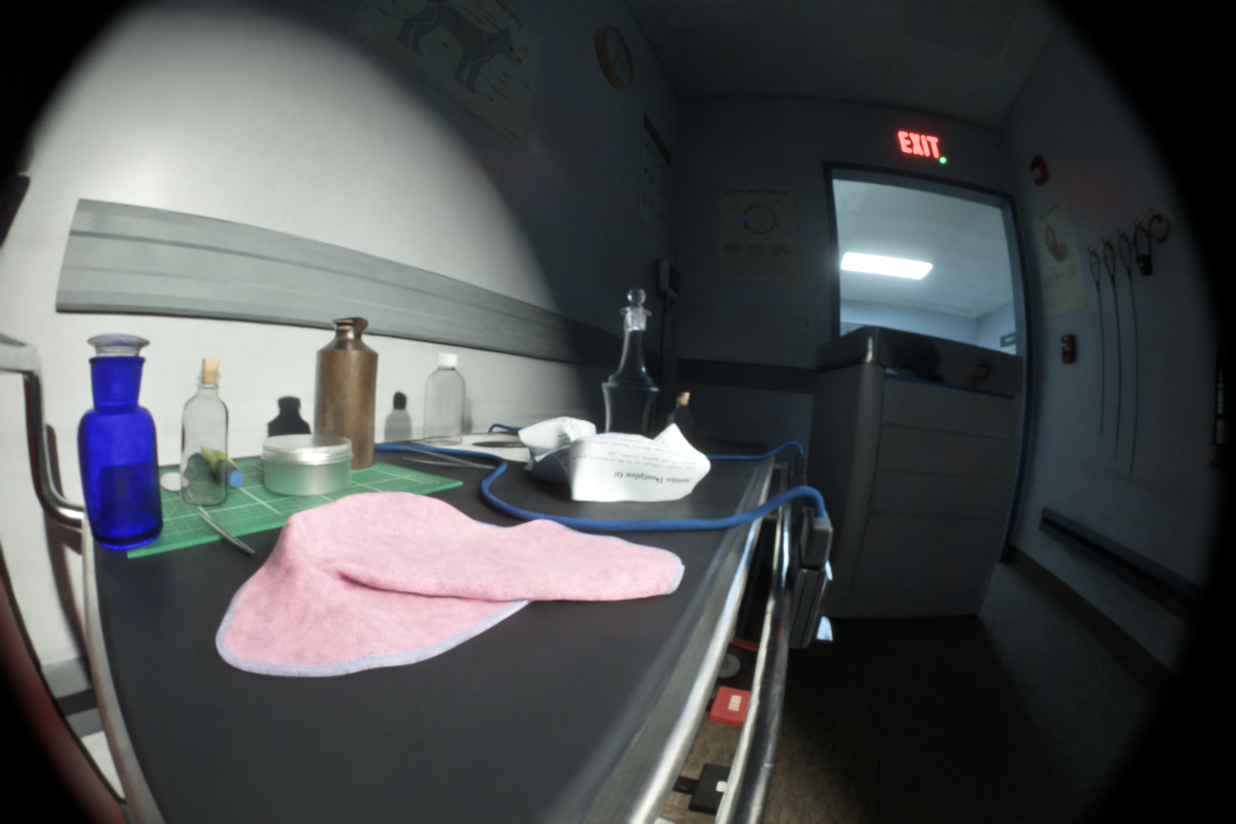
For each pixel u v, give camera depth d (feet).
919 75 4.066
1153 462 1.616
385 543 0.656
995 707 1.957
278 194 1.432
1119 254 1.930
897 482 3.787
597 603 0.617
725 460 2.226
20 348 0.228
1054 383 4.128
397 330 2.257
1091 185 2.087
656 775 0.338
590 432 1.538
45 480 0.423
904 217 9.857
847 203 10.241
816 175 6.270
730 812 0.299
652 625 0.557
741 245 7.016
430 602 0.546
